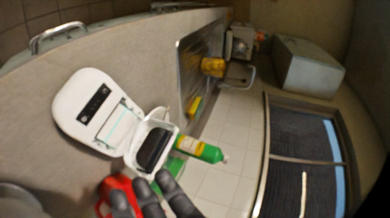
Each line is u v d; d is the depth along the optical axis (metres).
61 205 0.099
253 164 0.451
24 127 0.079
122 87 0.204
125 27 0.185
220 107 0.815
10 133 0.063
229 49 1.025
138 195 0.076
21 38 0.478
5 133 0.058
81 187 0.141
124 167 0.235
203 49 0.559
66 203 0.109
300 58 0.690
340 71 0.483
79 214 0.124
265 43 1.470
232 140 0.592
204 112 0.785
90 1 0.852
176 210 0.062
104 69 0.169
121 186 0.175
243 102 0.823
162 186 0.079
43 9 0.560
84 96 0.122
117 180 0.187
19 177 0.058
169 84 0.340
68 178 0.123
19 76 0.075
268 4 1.223
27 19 0.483
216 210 0.314
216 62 0.523
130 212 0.062
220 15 0.768
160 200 0.372
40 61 0.094
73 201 0.121
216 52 1.000
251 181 0.384
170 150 0.447
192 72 0.487
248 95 0.877
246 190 0.356
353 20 0.497
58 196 0.100
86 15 0.861
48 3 0.576
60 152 0.118
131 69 0.215
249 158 0.483
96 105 0.132
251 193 0.338
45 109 0.103
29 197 0.055
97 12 0.937
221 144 0.584
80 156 0.145
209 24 0.557
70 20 0.760
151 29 0.238
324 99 0.642
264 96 0.850
